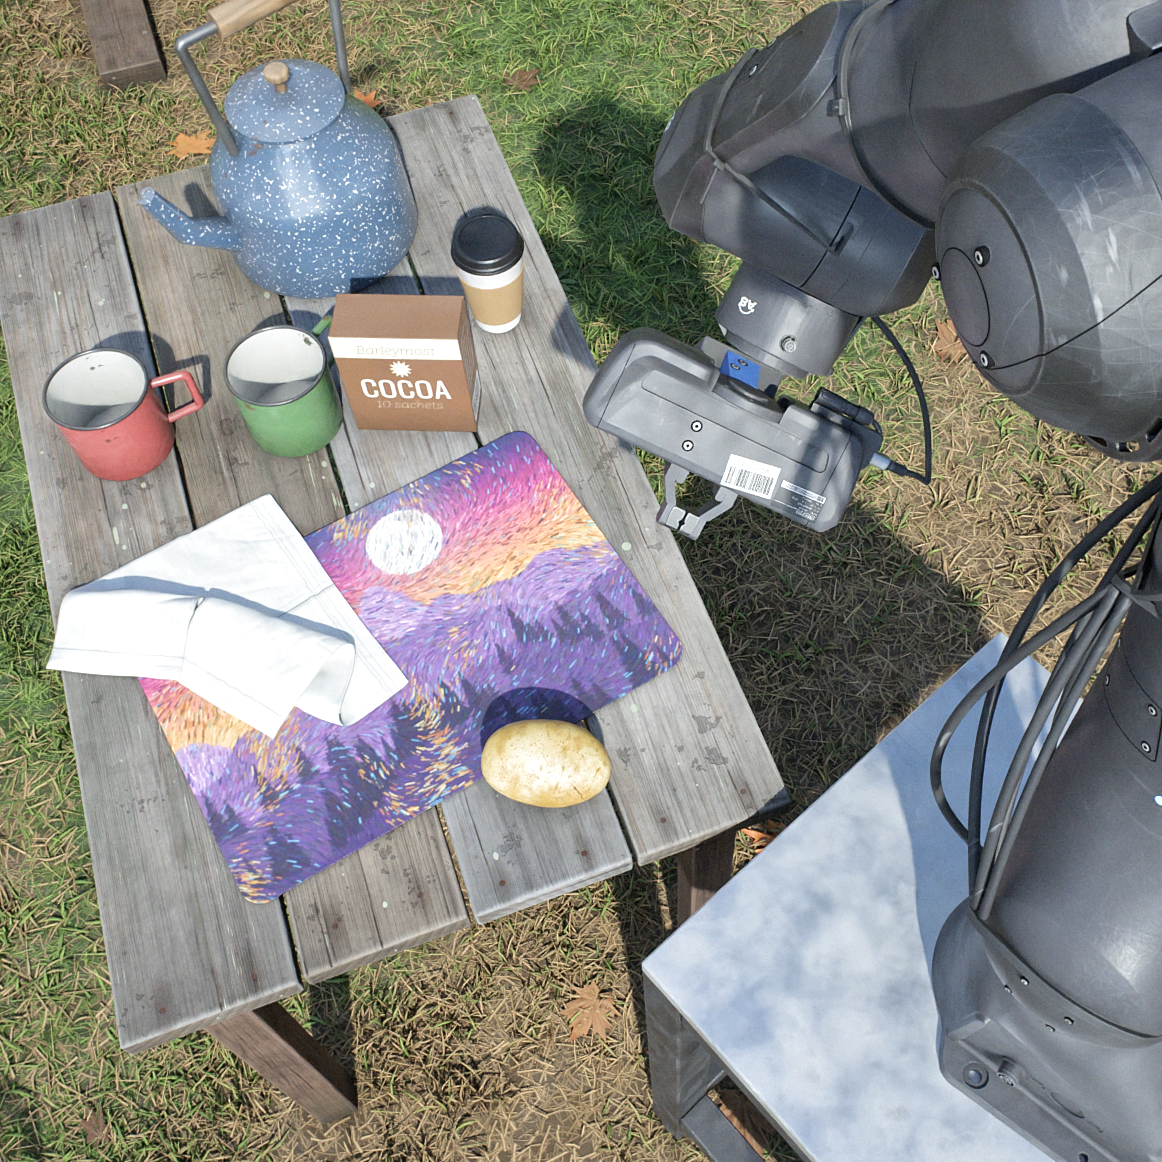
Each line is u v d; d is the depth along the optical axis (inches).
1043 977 24.35
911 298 32.99
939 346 79.15
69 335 52.69
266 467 49.32
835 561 72.07
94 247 54.96
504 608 45.96
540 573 46.61
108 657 45.30
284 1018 49.09
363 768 43.19
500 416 50.19
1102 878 23.66
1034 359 17.39
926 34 22.18
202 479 49.13
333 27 48.81
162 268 54.31
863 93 24.34
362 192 50.36
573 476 48.75
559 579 46.47
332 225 50.35
